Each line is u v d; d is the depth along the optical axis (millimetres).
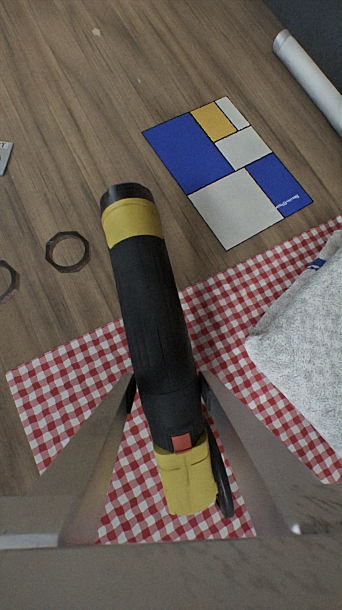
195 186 303
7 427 230
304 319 231
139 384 133
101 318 259
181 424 132
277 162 319
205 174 308
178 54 355
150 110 328
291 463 67
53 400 237
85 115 320
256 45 369
